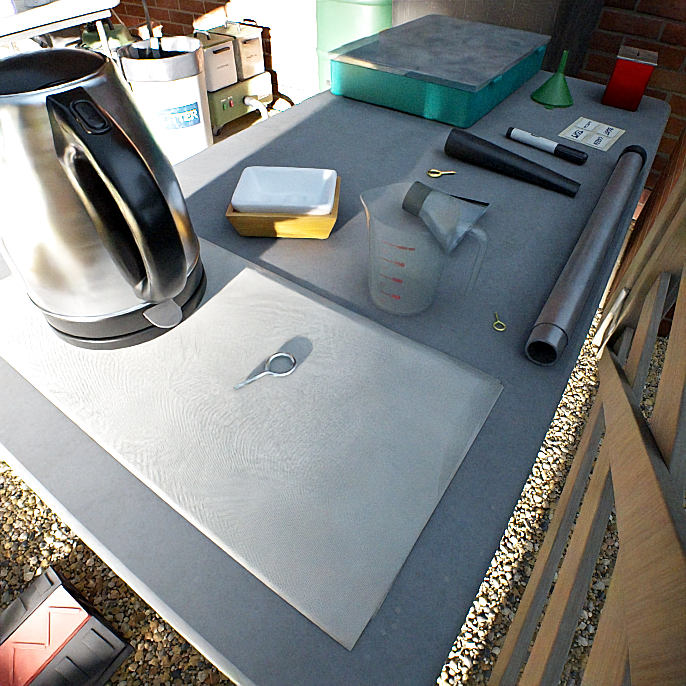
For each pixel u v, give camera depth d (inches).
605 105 33.96
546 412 14.63
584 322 17.50
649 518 15.53
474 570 11.32
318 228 20.05
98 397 14.58
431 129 29.53
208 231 21.14
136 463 13.07
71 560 38.03
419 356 16.06
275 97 104.18
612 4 60.10
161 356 15.82
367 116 30.79
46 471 12.86
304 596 10.80
